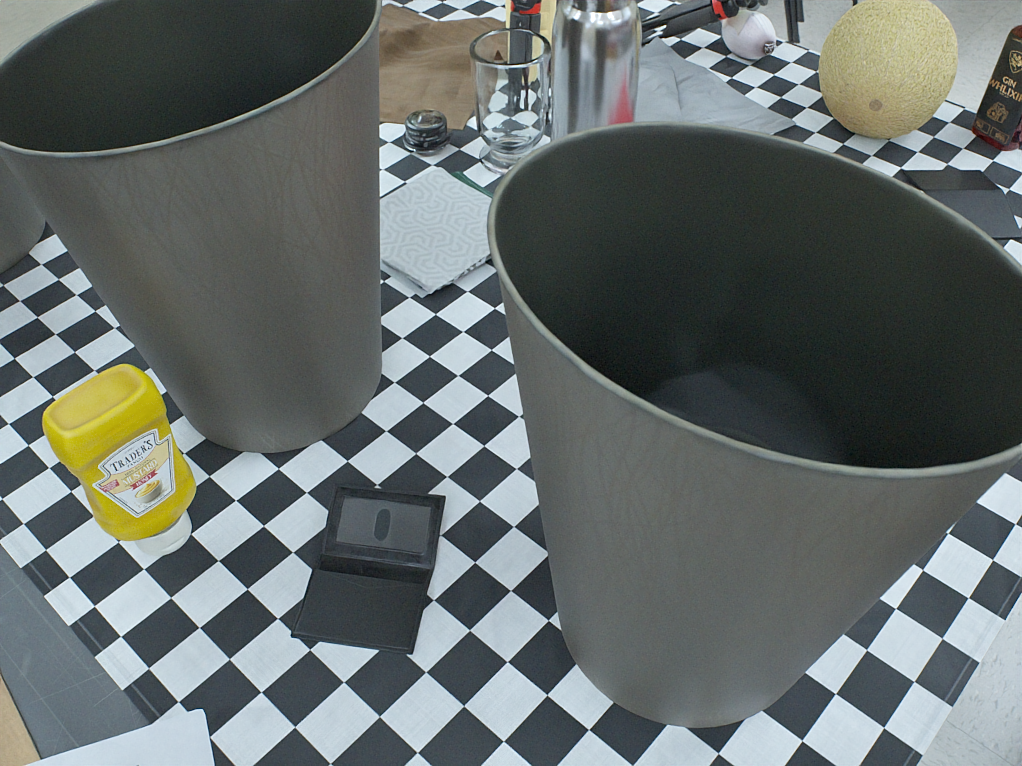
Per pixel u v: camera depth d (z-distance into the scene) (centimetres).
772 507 36.4
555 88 76.1
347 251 63.6
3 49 171.5
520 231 48.0
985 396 43.1
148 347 63.3
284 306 61.6
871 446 53.1
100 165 49.1
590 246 52.8
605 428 38.8
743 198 50.8
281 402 68.0
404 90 109.9
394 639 61.3
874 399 51.9
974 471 33.3
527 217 48.3
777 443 57.3
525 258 49.2
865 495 34.5
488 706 58.5
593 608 51.4
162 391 77.5
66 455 56.1
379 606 62.9
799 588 41.0
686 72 110.7
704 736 56.9
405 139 100.7
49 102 59.8
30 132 58.1
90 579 65.2
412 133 98.9
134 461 59.6
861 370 52.0
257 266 58.0
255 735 57.4
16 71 56.7
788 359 55.8
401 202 92.2
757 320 55.5
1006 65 94.8
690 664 49.5
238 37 67.9
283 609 63.4
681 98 106.5
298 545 67.0
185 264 55.7
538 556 66.0
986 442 42.1
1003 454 33.6
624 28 71.0
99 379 58.4
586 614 52.8
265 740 57.2
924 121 96.3
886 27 92.2
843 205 47.9
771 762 55.7
